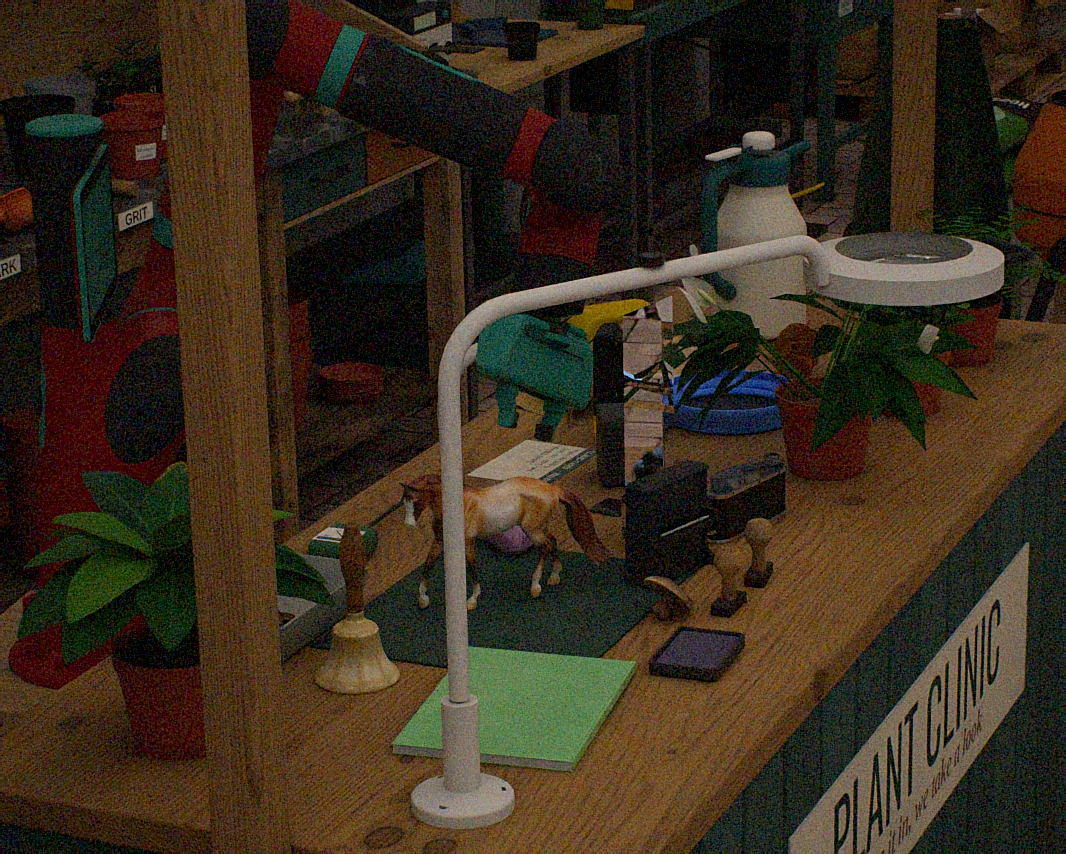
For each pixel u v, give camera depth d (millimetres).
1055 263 4935
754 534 2842
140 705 2453
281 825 2275
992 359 3633
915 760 3032
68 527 2944
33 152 2863
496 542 2955
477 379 6721
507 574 2894
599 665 2622
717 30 8445
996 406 3432
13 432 4925
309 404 6032
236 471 2152
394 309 7465
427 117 2859
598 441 3193
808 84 8667
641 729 2509
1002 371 3578
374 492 3170
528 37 6572
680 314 3887
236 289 2117
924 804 3087
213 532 2178
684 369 3113
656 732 2502
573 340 3056
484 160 2878
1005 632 3356
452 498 2270
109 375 2928
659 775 2413
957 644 3149
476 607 2805
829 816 2752
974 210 3931
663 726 2514
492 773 2425
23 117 5045
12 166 5167
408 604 2817
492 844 2291
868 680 2842
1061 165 5011
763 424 3346
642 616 2770
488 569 2910
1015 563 3367
